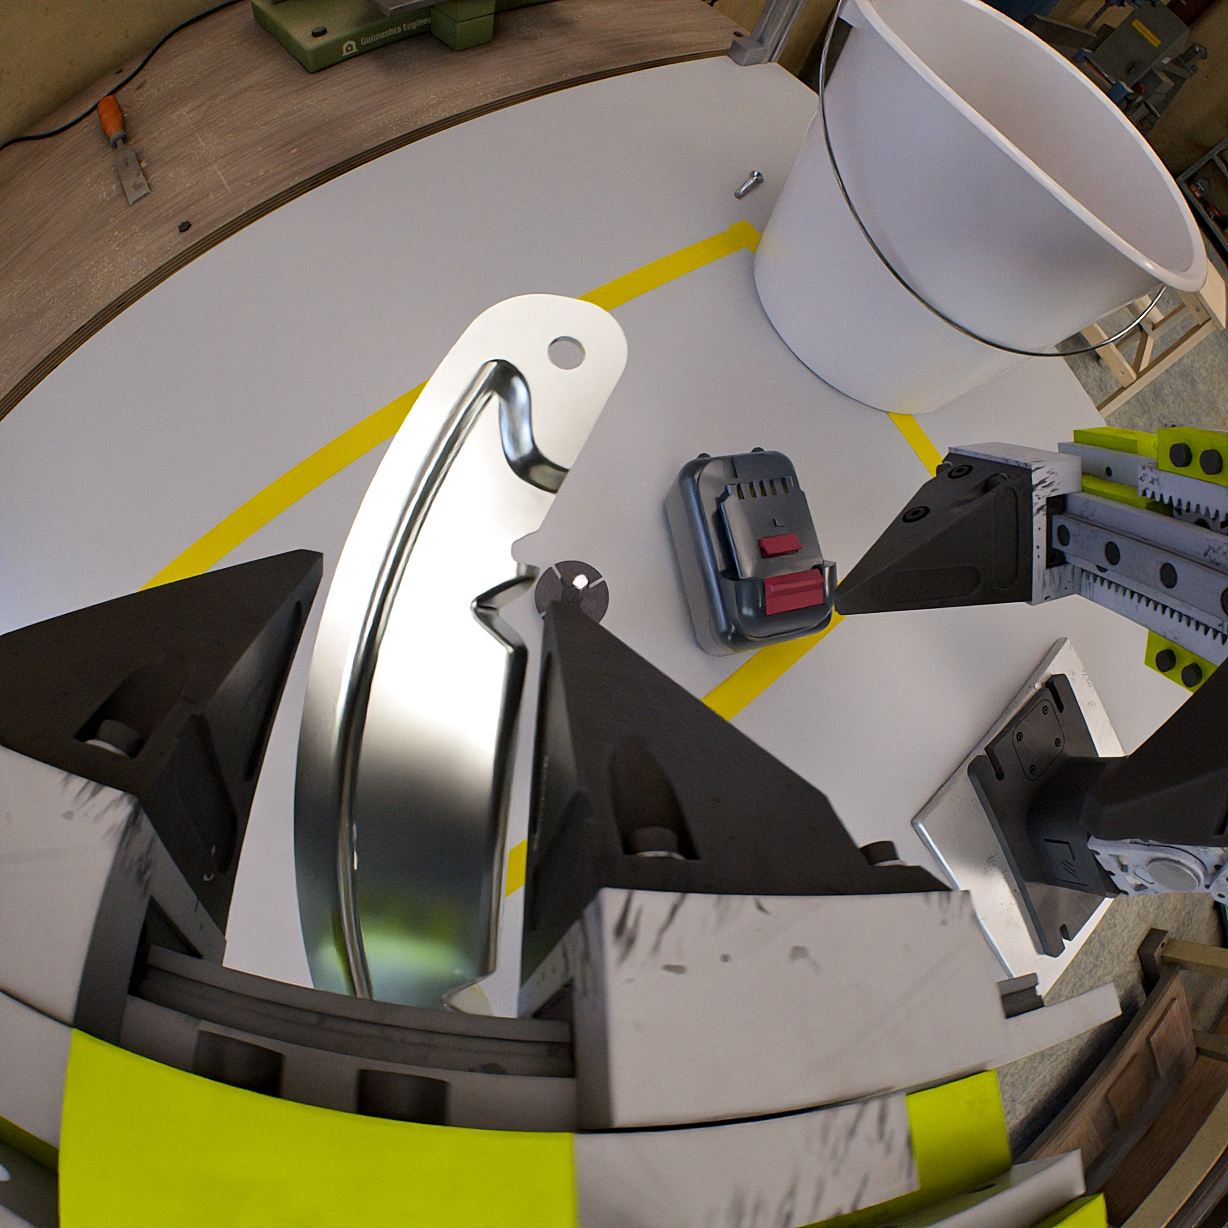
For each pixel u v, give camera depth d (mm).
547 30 552
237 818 70
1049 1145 1047
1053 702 426
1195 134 2097
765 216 478
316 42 446
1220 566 96
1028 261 252
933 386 406
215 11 491
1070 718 428
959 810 407
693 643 403
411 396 395
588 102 471
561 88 549
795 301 411
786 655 413
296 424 378
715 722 85
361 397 389
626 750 74
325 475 376
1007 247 251
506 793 98
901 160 254
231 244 388
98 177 421
